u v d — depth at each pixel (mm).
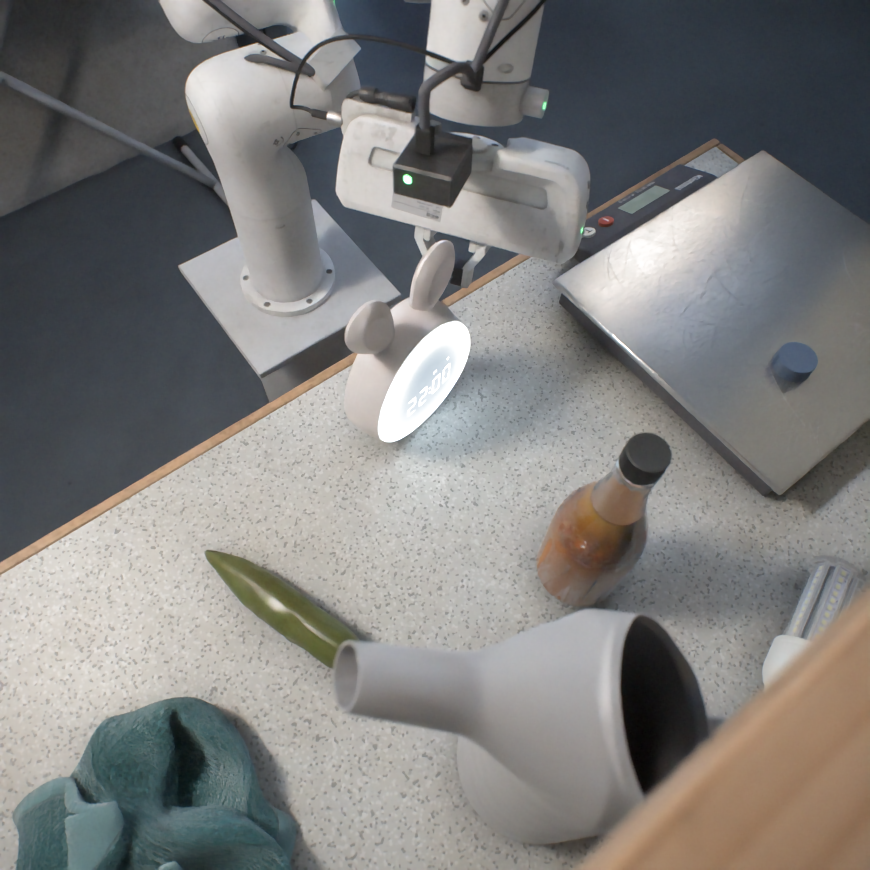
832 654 155
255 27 707
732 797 141
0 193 1961
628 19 2492
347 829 530
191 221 2003
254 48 690
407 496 659
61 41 1786
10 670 580
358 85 726
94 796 502
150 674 580
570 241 531
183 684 577
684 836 138
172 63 1998
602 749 288
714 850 137
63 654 587
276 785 543
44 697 571
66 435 1674
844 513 659
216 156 729
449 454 681
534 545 639
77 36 1800
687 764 159
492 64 468
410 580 621
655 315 708
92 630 596
